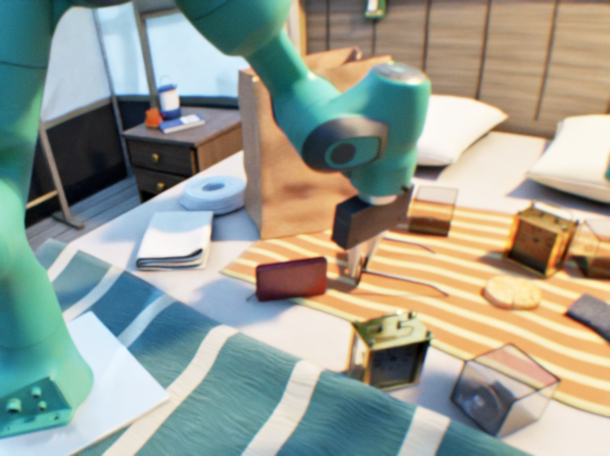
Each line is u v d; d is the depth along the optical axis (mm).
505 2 984
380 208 642
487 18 1037
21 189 562
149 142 1878
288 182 881
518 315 616
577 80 933
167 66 2281
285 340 714
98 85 2693
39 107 476
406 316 565
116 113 2792
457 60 1156
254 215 1040
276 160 859
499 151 1045
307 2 1436
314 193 896
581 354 527
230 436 589
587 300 577
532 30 965
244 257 936
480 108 1055
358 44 1372
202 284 900
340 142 531
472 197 909
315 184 878
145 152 1937
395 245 839
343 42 1409
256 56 562
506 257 715
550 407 489
